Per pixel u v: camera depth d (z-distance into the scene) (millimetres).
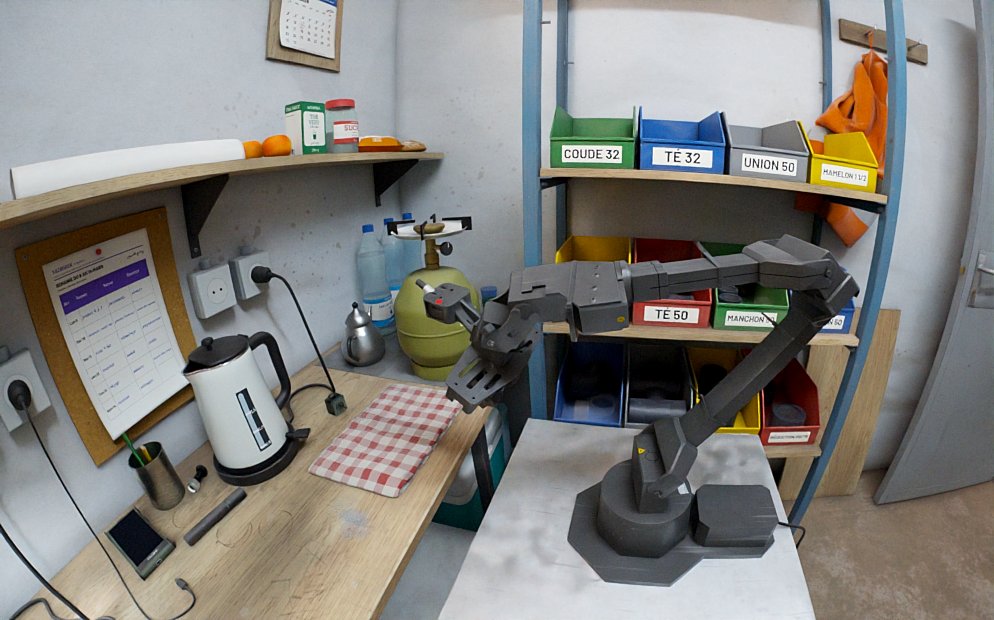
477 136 1175
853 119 908
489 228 1271
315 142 667
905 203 1037
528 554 453
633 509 442
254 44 555
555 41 1047
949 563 816
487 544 465
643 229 1206
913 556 910
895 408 1284
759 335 860
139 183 280
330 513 450
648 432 500
